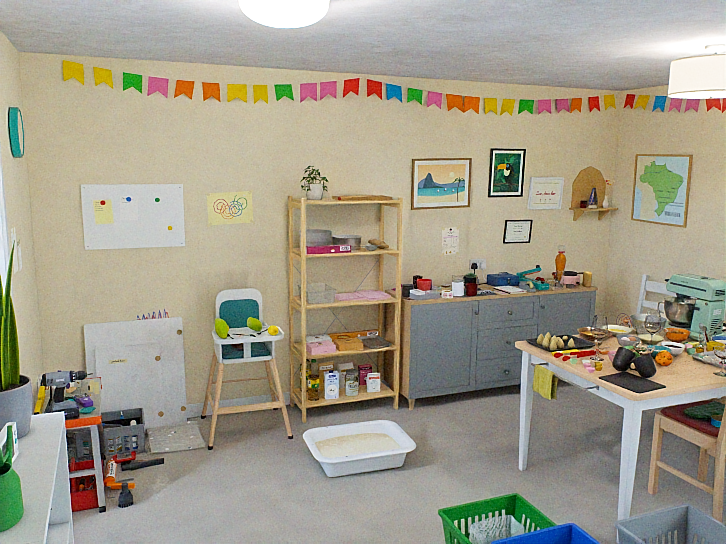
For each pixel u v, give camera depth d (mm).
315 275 4529
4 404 1534
